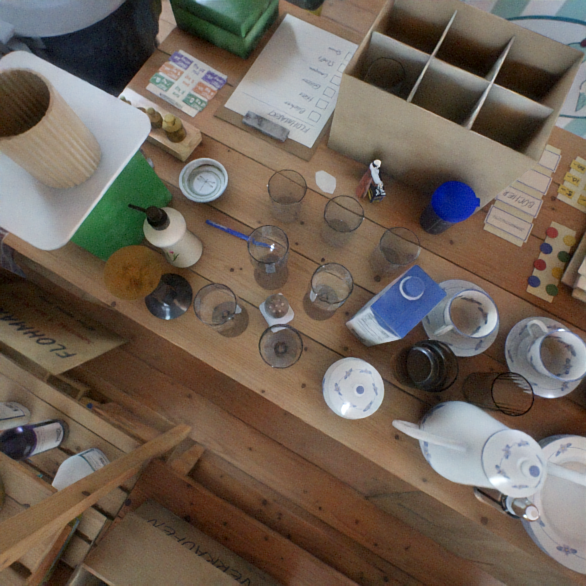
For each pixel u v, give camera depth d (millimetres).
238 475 1278
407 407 612
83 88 501
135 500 852
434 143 577
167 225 530
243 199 697
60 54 748
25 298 1308
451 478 495
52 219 456
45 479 905
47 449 857
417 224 689
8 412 873
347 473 1283
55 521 523
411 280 452
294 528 1153
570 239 684
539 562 893
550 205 702
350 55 772
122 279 488
